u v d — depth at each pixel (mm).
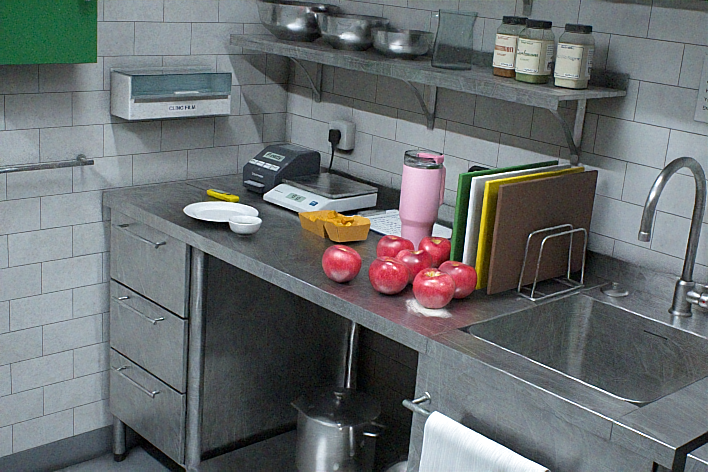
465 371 1918
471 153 2759
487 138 2708
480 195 2241
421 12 2826
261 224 2697
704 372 2108
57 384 3002
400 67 2530
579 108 2468
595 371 2313
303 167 3054
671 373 2167
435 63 2653
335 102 3154
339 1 3075
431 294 2107
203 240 2546
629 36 2343
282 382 3002
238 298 2793
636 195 2387
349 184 2956
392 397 3143
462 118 2766
